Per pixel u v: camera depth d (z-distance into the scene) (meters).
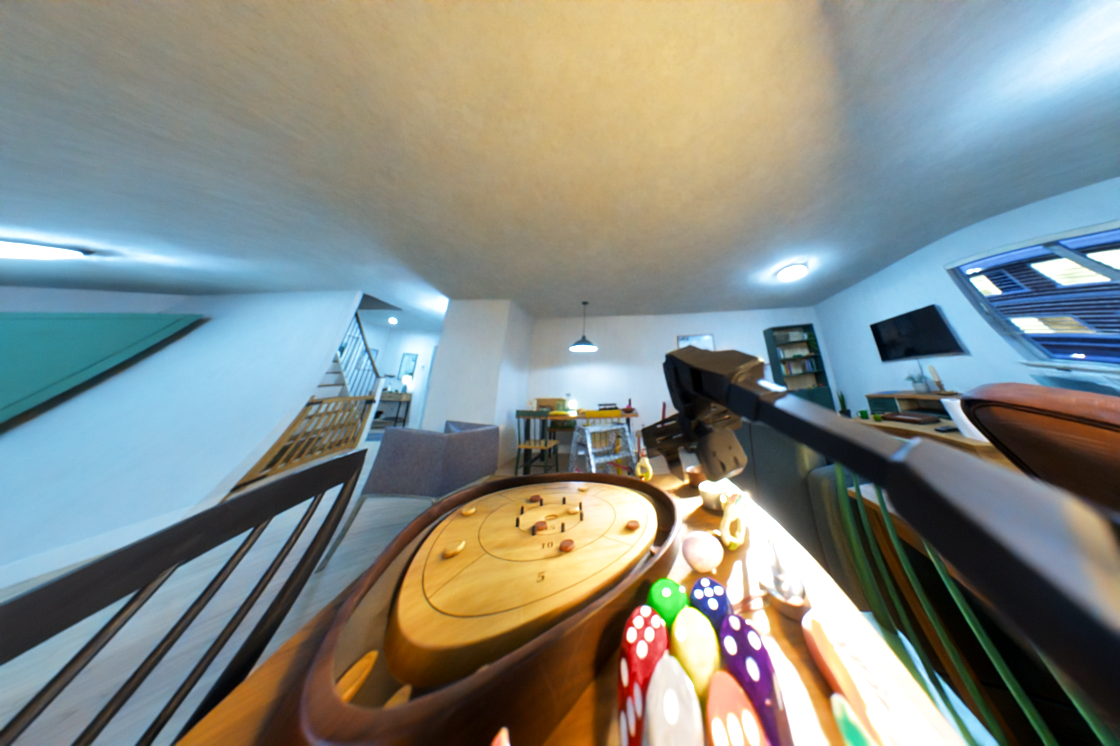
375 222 1.810
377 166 1.322
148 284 2.640
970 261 2.326
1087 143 1.471
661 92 1.143
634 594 0.294
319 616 0.355
